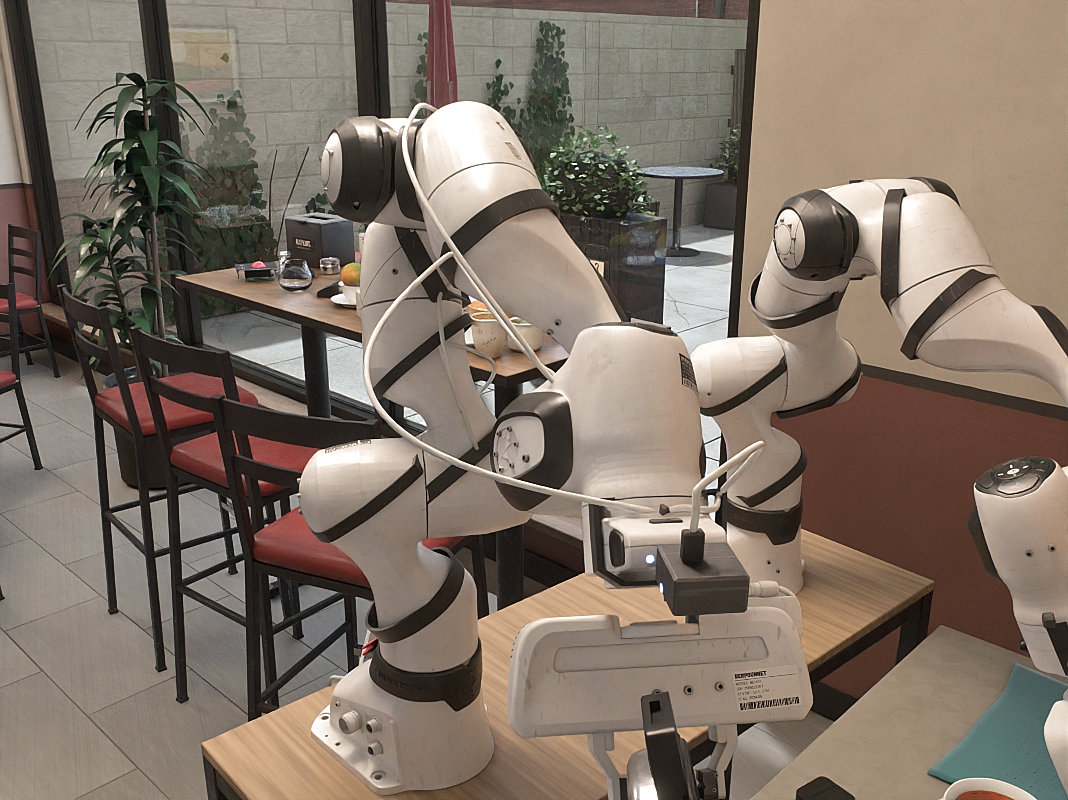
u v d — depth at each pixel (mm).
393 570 1032
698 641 662
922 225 1035
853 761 1192
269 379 4483
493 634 1408
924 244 1027
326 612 3258
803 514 2642
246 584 2107
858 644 1432
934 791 1144
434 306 1041
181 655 2756
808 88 2356
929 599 1557
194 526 3856
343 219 3293
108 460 4485
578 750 1172
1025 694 1310
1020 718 1263
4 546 3698
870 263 1102
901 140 2232
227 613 2555
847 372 1416
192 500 4082
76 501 4071
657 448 664
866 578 1562
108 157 3919
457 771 1115
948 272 1017
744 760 2574
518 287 860
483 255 842
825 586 1538
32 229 5964
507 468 742
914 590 1526
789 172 2441
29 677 2913
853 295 2398
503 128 900
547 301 870
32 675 2923
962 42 2095
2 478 4291
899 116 2223
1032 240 2090
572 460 698
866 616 1455
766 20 2390
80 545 3703
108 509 3133
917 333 1026
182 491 3282
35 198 5867
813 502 2611
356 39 3494
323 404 3287
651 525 624
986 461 2267
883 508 2474
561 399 711
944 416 2311
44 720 2725
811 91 2353
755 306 1360
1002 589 2310
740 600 542
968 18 2076
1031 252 2097
